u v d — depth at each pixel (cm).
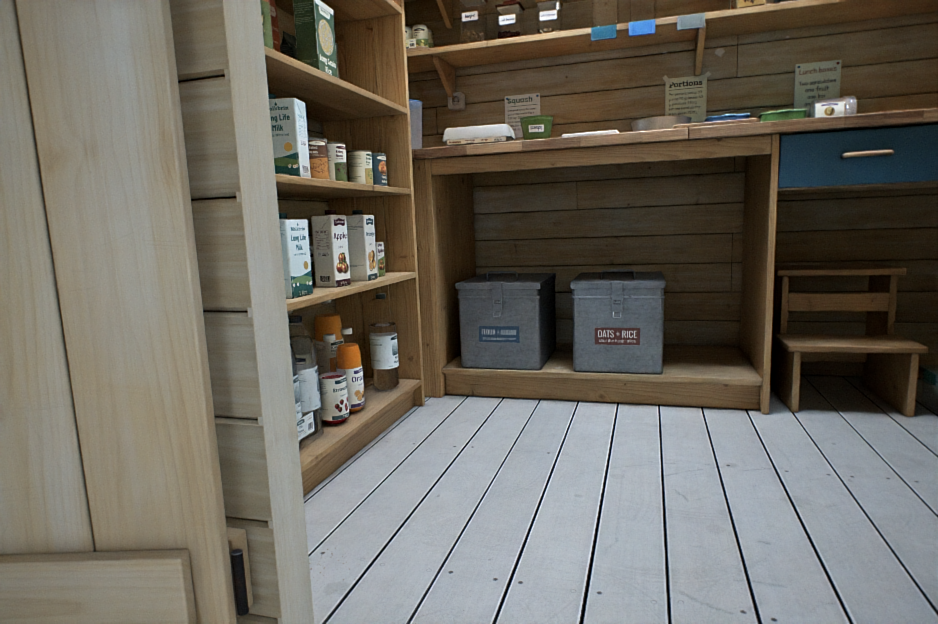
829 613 94.8
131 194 54.2
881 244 217.0
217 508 59.1
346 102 173.1
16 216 54.6
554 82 240.6
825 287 224.4
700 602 98.7
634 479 145.7
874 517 123.6
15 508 59.0
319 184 143.1
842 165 171.8
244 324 60.8
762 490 137.4
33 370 56.8
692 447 164.2
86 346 56.4
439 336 216.9
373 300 208.9
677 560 111.0
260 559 65.0
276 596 65.2
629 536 119.9
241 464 63.6
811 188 176.7
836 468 147.5
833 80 213.1
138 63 52.4
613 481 145.1
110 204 54.3
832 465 149.3
